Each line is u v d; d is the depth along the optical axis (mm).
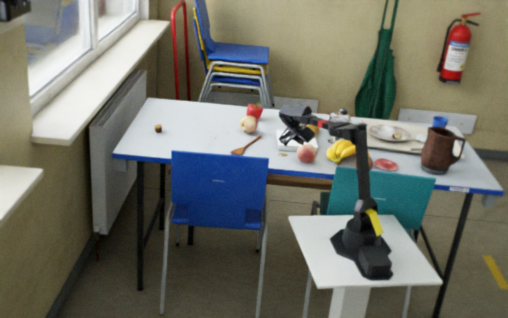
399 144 2665
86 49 2852
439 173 2391
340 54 4206
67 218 2550
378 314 2697
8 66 1816
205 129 2647
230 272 2900
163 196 3114
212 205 2369
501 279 3033
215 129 2656
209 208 2382
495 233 3462
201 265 2934
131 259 2933
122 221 3250
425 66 4209
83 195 2759
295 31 4154
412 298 2827
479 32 4084
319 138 2658
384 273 1883
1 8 1647
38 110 2252
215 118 2782
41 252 2267
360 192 1972
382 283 1869
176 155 2208
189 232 3057
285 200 3624
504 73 4198
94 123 2659
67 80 2553
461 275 3037
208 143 2505
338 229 2151
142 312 2580
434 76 4236
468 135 4416
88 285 2720
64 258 2562
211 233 3212
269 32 4167
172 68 4322
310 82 4309
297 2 4066
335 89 4321
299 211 3513
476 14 3935
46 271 2345
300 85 4323
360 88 4198
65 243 2556
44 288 2341
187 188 2314
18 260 2045
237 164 2225
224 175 2263
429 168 2393
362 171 1948
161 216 3165
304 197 3680
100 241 3055
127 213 3332
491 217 3638
